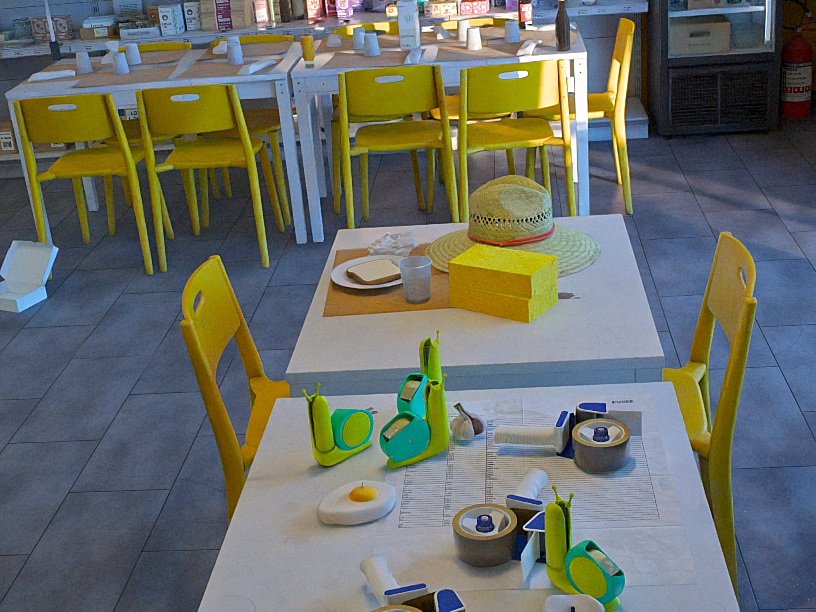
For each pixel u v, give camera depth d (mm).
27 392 3947
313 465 1870
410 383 1950
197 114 4601
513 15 5920
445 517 1702
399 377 2179
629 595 1502
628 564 1562
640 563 1562
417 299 2433
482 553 1567
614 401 1982
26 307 4657
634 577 1535
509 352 2192
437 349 1973
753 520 2921
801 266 4401
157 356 4130
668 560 1563
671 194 5300
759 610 2602
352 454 1880
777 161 5625
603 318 2298
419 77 4576
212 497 3233
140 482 3339
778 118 6331
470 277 2352
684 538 1605
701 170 5591
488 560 1570
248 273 4815
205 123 4622
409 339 2283
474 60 4712
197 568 2929
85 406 3814
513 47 4867
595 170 5729
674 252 4640
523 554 1526
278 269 4829
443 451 1876
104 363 4113
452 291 2394
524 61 4700
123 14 6495
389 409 2023
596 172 5698
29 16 6587
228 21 6150
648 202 5223
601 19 6387
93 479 3376
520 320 2315
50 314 4580
